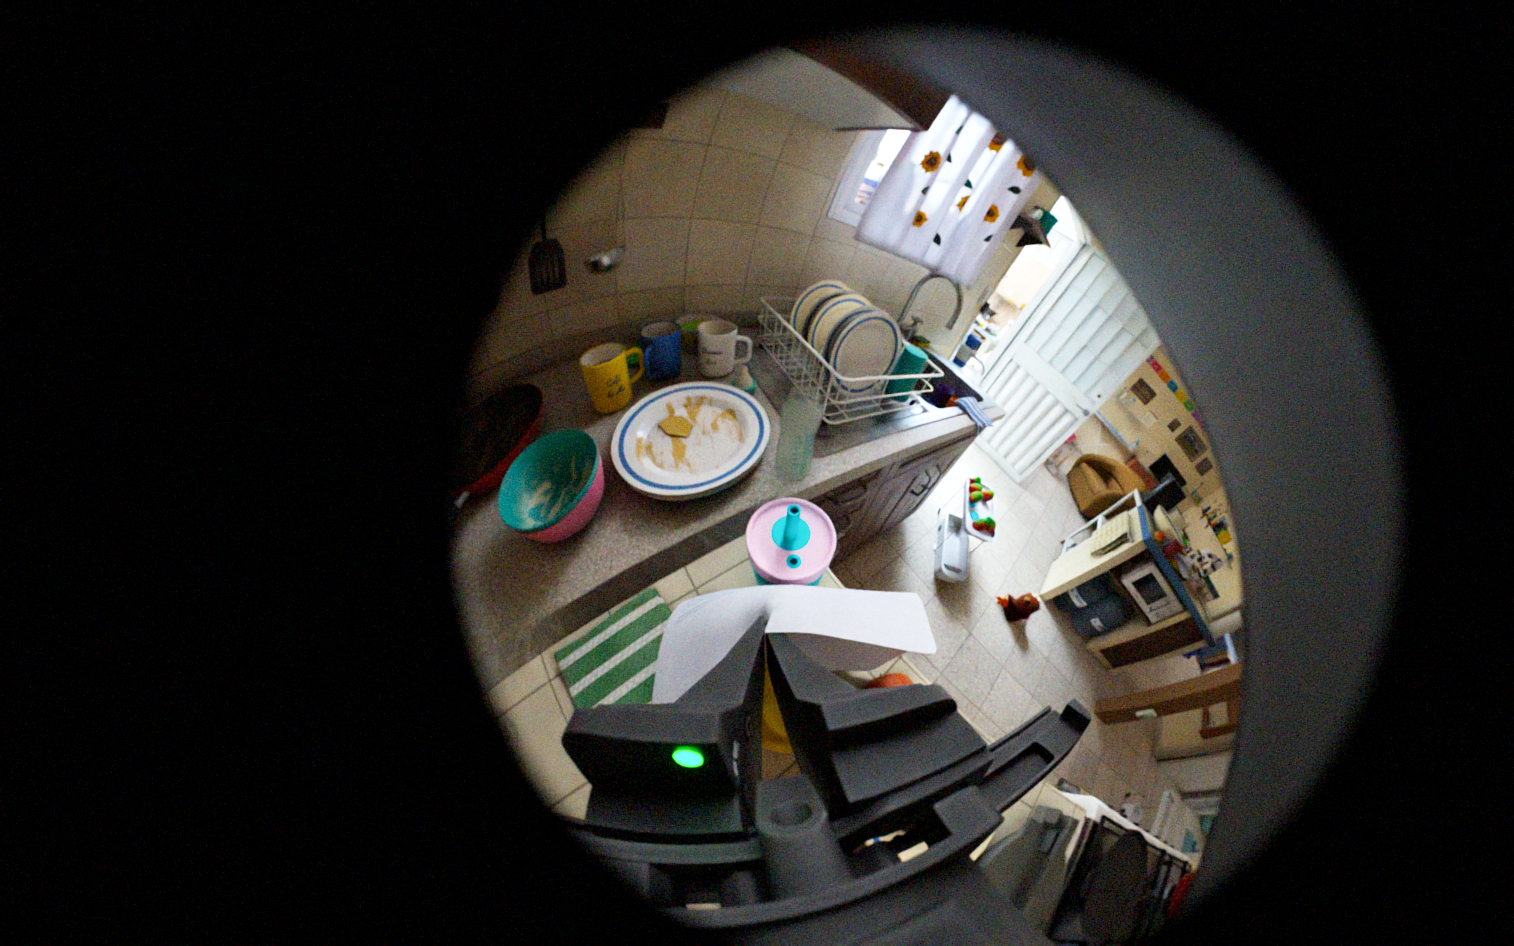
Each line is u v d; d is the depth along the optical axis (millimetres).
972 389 1015
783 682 61
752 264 429
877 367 548
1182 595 1137
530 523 108
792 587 131
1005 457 2563
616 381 231
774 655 69
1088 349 1710
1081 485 3105
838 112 161
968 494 1546
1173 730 1392
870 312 442
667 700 88
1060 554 2294
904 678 252
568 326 180
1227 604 1848
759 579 199
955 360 1221
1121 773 1153
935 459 945
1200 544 2908
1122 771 1167
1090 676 1600
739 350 483
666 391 304
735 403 373
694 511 276
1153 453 3858
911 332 935
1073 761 1116
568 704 80
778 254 453
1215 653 2743
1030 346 1956
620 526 207
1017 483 2591
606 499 206
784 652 70
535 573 107
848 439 492
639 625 169
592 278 165
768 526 198
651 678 151
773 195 311
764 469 367
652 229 196
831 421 468
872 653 266
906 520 1642
